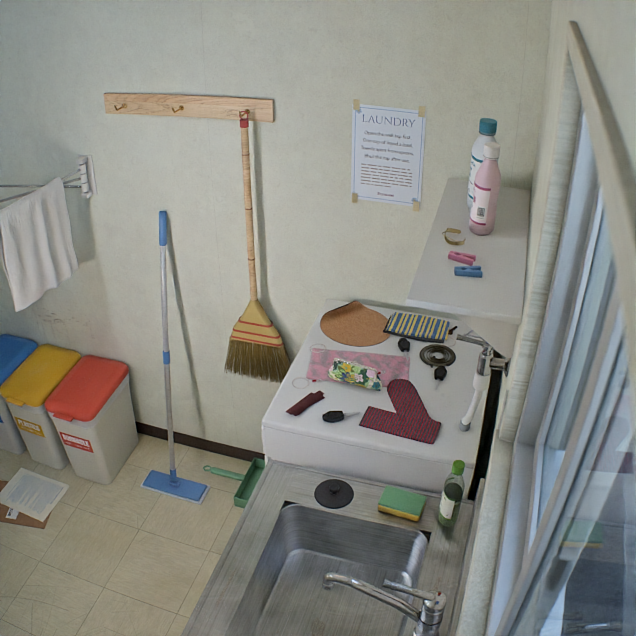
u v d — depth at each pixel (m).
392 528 1.554
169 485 2.675
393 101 1.814
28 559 2.340
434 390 1.814
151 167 2.169
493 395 2.260
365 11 1.692
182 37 1.882
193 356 2.584
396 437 1.669
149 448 2.873
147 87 2.008
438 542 1.501
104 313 2.610
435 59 1.711
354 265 2.147
